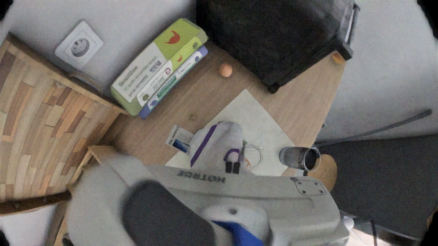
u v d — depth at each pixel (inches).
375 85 20.03
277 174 18.08
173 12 13.66
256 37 12.00
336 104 33.75
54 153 9.40
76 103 9.59
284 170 18.24
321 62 21.19
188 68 16.62
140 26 11.58
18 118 4.61
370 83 20.88
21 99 4.45
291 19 8.17
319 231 2.99
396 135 20.99
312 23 7.30
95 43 8.42
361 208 21.18
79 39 7.24
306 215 3.41
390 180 17.68
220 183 5.20
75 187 11.59
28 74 4.32
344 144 39.36
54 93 7.07
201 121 17.79
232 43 14.97
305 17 7.30
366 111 26.34
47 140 8.07
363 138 32.76
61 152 10.30
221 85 18.56
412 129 15.46
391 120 20.63
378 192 19.28
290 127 19.00
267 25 10.06
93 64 9.91
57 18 4.46
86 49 8.20
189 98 17.94
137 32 11.86
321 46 8.18
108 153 13.87
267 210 3.82
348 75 24.56
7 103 3.33
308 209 3.65
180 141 17.25
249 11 9.93
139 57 12.35
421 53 6.52
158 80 12.92
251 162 17.89
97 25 7.67
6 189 3.67
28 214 7.40
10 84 3.18
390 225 11.81
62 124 9.12
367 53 17.32
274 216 3.54
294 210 3.70
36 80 5.12
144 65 12.32
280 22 9.01
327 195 4.13
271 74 14.79
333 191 32.42
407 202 10.67
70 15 5.17
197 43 13.89
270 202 4.29
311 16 6.99
